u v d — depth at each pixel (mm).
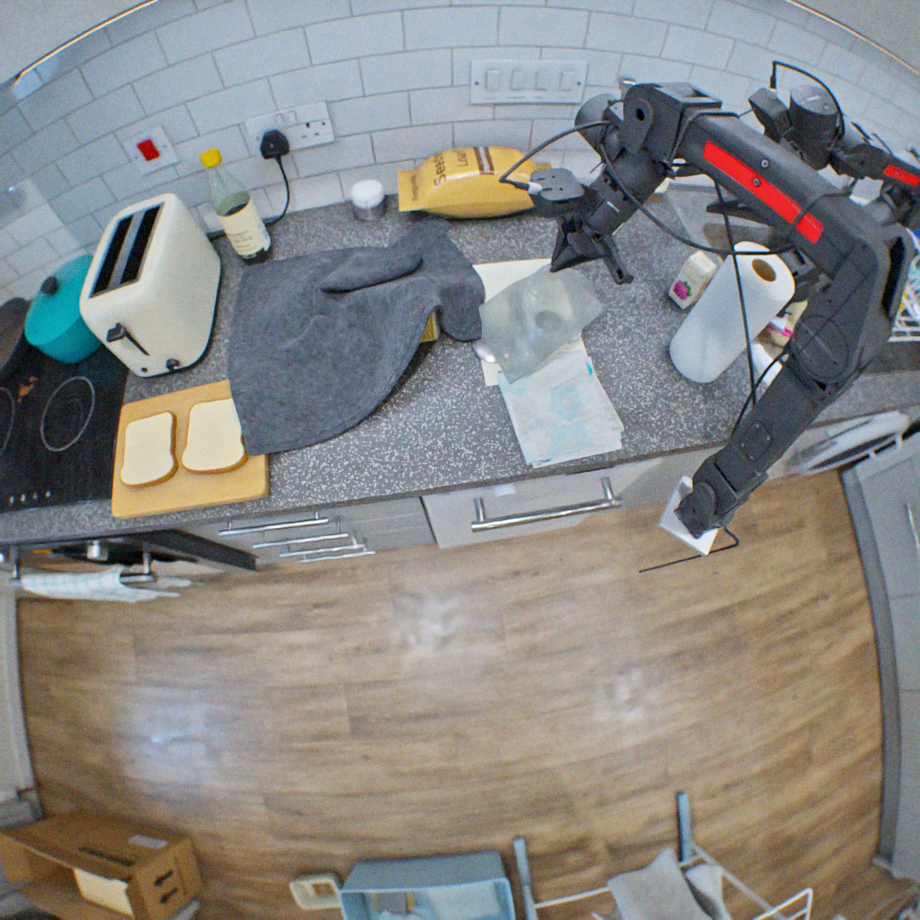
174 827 1098
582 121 397
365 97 616
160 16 375
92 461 626
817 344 261
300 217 807
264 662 1346
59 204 604
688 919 531
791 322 839
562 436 635
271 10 431
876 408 656
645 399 660
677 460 875
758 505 1512
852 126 331
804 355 278
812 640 1317
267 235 736
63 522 595
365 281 700
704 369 634
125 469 591
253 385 640
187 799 1148
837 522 1473
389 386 625
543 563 1462
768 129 355
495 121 697
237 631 1380
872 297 201
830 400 280
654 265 757
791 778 1128
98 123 496
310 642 1374
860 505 1432
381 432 645
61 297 614
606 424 641
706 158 291
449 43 541
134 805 1112
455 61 574
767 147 249
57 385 682
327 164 732
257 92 558
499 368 679
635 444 635
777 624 1351
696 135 286
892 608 1177
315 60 531
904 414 922
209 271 698
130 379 686
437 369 679
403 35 518
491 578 1447
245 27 445
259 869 1066
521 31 528
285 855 1096
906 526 1129
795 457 1139
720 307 529
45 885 647
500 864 1017
